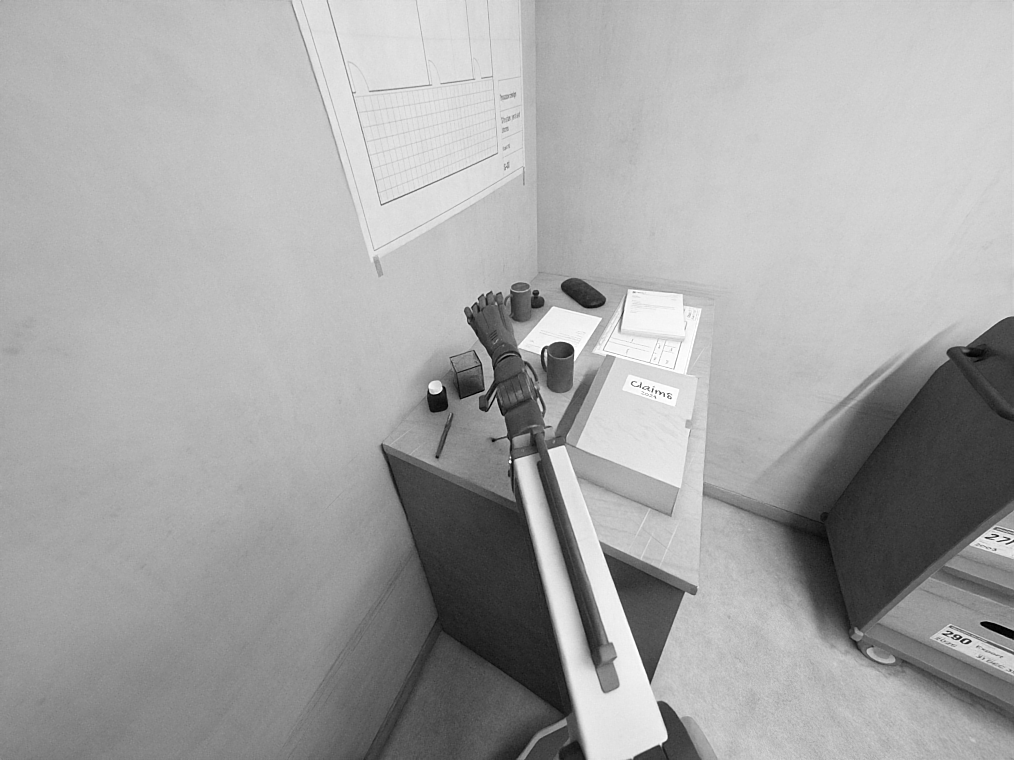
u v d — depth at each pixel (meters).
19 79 0.402
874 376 1.286
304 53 0.600
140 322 0.486
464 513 0.875
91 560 0.499
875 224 1.108
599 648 0.379
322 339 0.706
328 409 0.749
